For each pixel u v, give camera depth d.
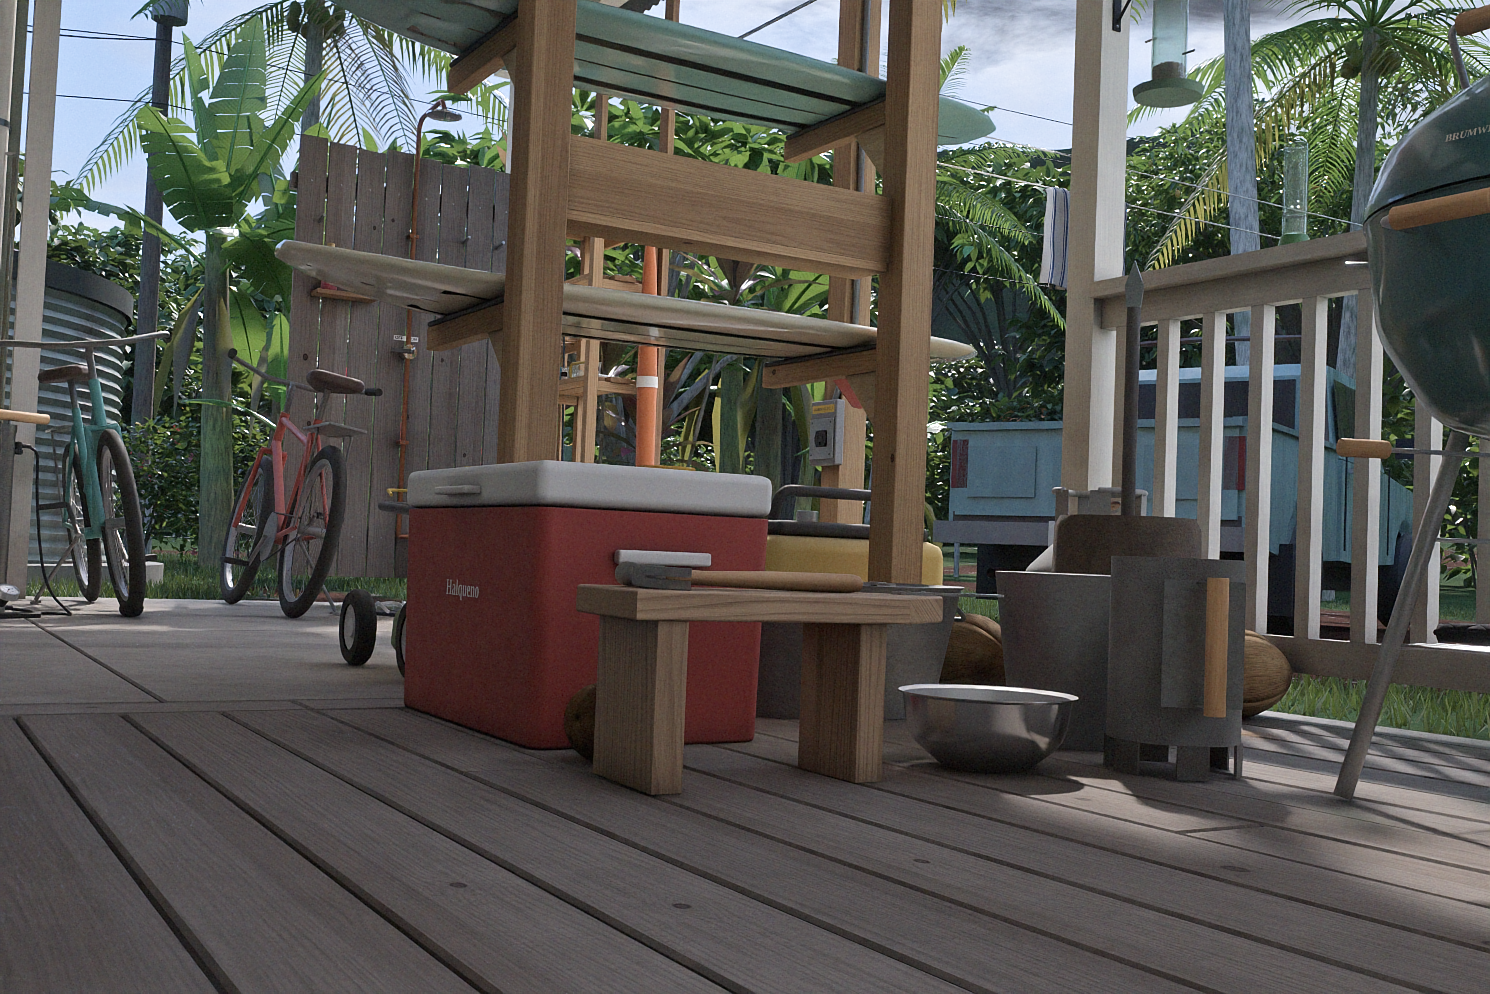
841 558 3.423
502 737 2.095
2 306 5.674
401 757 1.899
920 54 3.299
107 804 1.492
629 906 1.153
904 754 2.128
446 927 1.069
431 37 3.162
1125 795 1.825
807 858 1.364
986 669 2.935
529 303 2.802
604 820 1.513
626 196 2.968
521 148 2.835
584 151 2.921
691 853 1.365
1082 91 3.506
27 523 5.614
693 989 0.941
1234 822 1.658
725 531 2.163
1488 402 1.741
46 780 1.616
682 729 1.701
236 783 1.651
